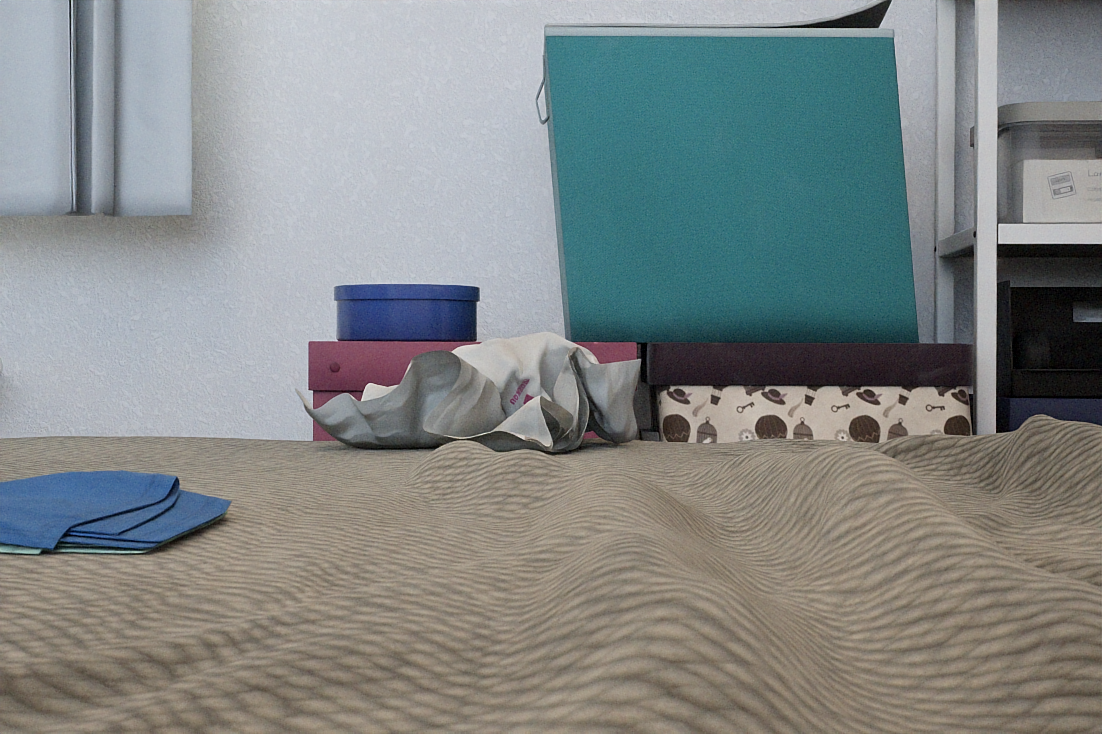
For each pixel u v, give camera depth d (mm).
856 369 1893
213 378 2373
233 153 2371
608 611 348
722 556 585
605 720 274
